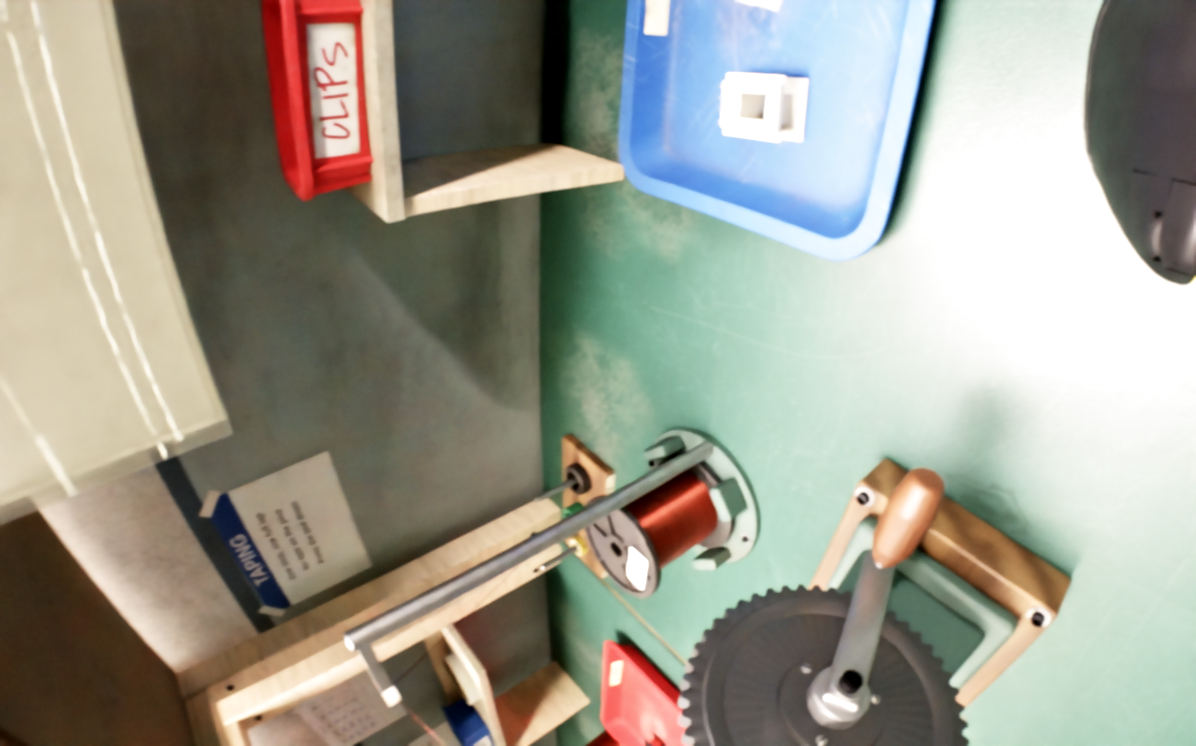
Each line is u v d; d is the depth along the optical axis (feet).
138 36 0.916
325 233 1.503
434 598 1.115
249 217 1.323
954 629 0.939
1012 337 0.912
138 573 1.496
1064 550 0.936
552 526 1.317
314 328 1.621
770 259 1.283
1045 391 0.892
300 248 1.470
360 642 1.010
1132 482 0.802
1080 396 0.842
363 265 1.639
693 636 2.135
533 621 3.422
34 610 0.922
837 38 0.949
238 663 1.777
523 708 3.363
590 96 1.544
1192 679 0.764
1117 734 0.907
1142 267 0.701
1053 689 1.016
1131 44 0.523
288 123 1.139
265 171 1.294
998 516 1.035
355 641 1.005
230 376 1.487
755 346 1.411
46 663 0.878
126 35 0.897
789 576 1.594
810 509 1.447
